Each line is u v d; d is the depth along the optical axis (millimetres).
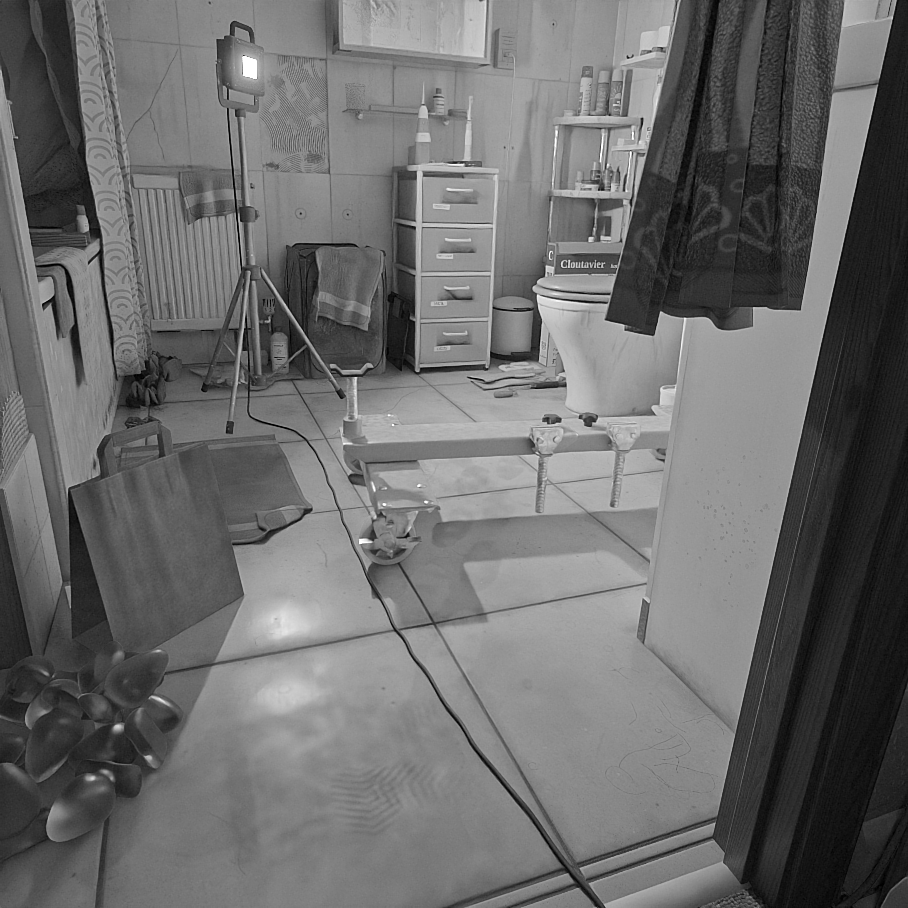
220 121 2739
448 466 2005
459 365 3152
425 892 792
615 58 3188
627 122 3014
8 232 1143
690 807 915
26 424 1236
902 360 578
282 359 2887
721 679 1057
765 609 750
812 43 639
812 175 669
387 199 3061
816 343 839
